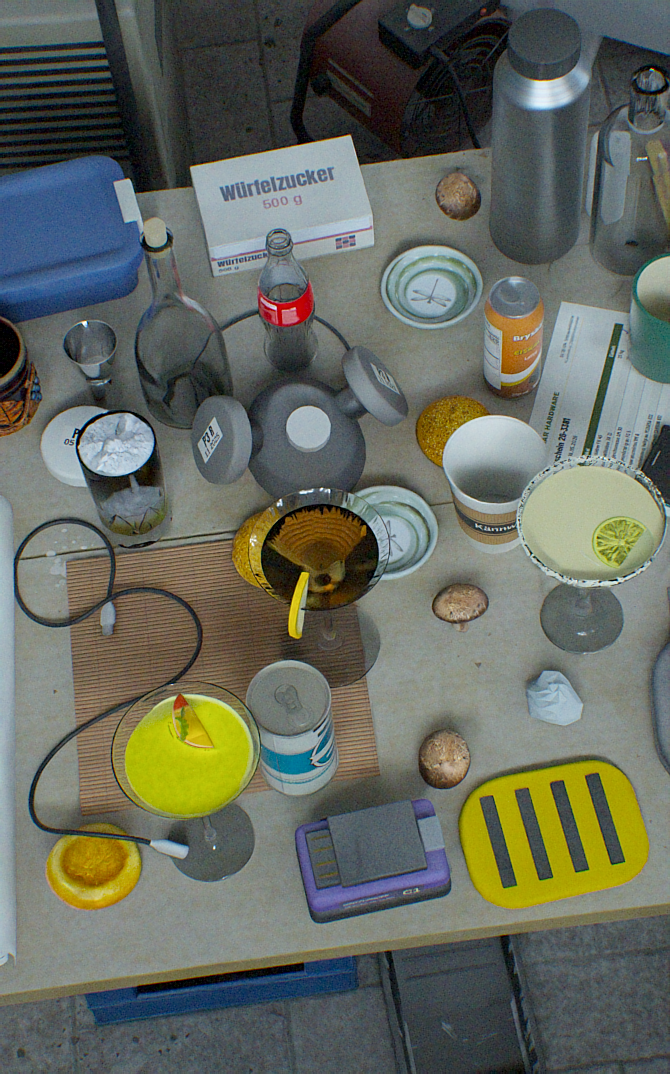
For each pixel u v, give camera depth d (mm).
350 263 2035
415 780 1766
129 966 1701
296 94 2950
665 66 3095
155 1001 2390
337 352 1985
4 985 1699
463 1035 2402
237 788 1580
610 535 1686
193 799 1579
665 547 1863
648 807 1744
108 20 2395
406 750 1780
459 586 1823
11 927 1684
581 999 2420
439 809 1752
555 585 1850
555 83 1822
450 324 1967
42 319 2021
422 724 1791
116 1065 2411
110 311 2022
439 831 1684
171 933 1712
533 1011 2361
